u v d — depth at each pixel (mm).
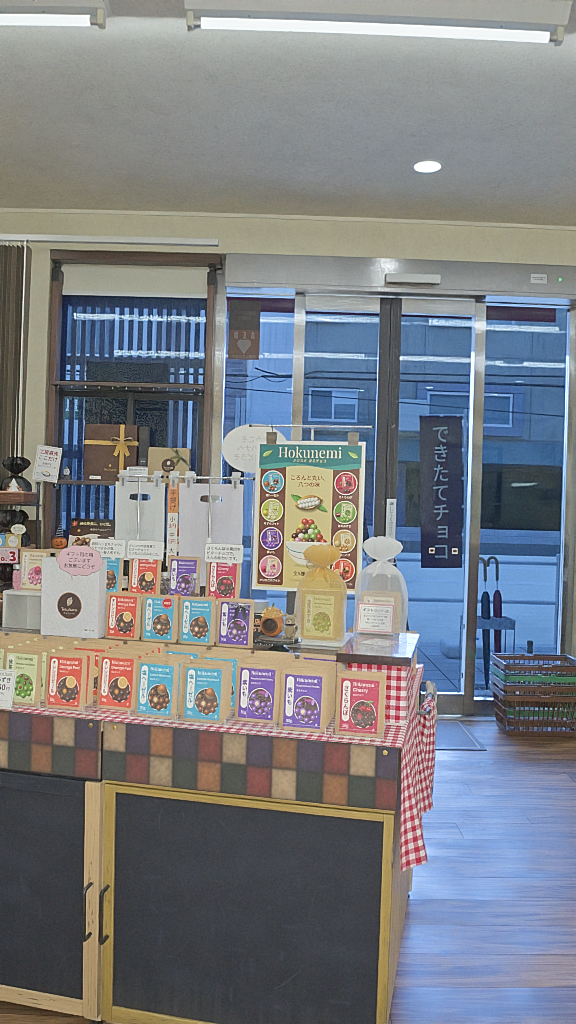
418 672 2318
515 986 1969
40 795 1758
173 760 1682
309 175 3925
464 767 3689
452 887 2500
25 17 2514
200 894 1682
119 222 4482
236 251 4491
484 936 2207
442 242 4502
